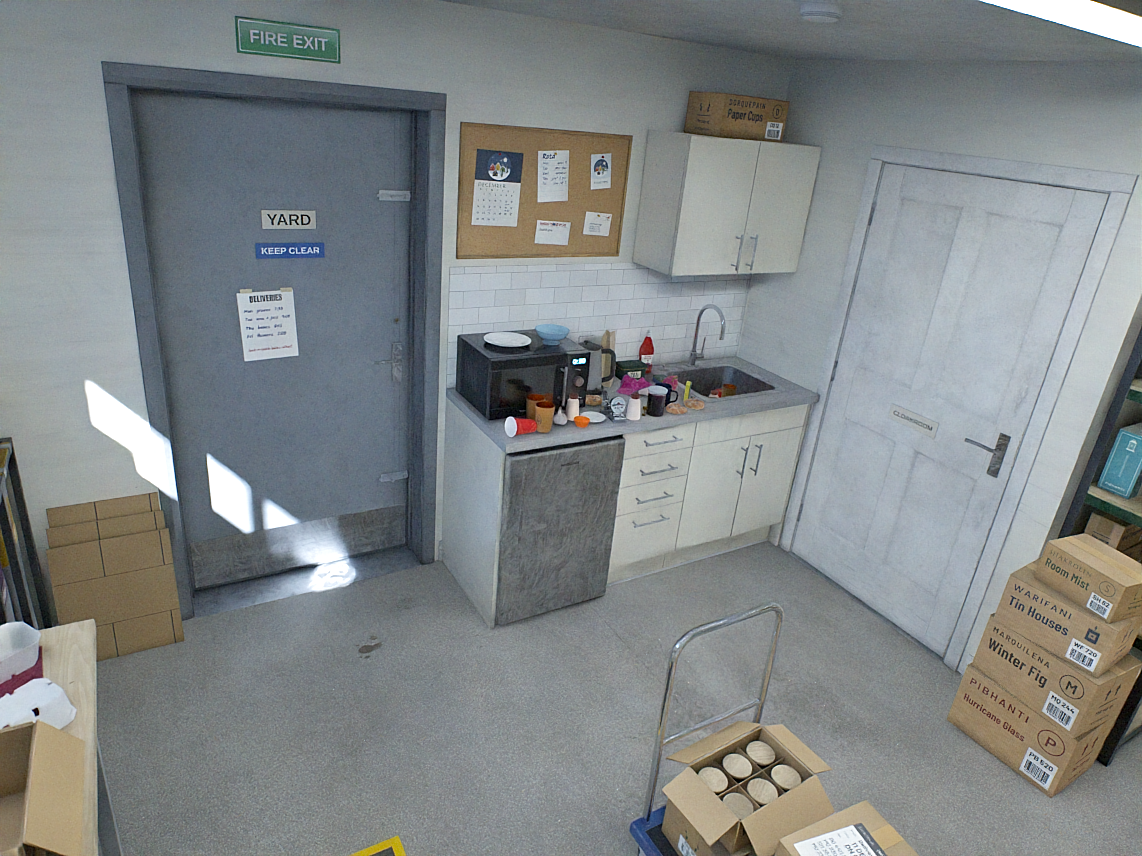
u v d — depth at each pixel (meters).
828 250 3.560
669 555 3.733
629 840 2.334
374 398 3.326
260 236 2.831
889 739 2.827
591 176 3.262
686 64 3.312
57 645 1.655
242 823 2.262
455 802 2.403
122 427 2.690
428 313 3.121
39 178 2.295
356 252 3.040
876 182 3.278
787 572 3.833
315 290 3.014
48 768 1.216
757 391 3.843
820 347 3.674
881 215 3.289
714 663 3.138
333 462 3.342
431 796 2.415
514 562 3.076
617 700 2.889
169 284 2.734
